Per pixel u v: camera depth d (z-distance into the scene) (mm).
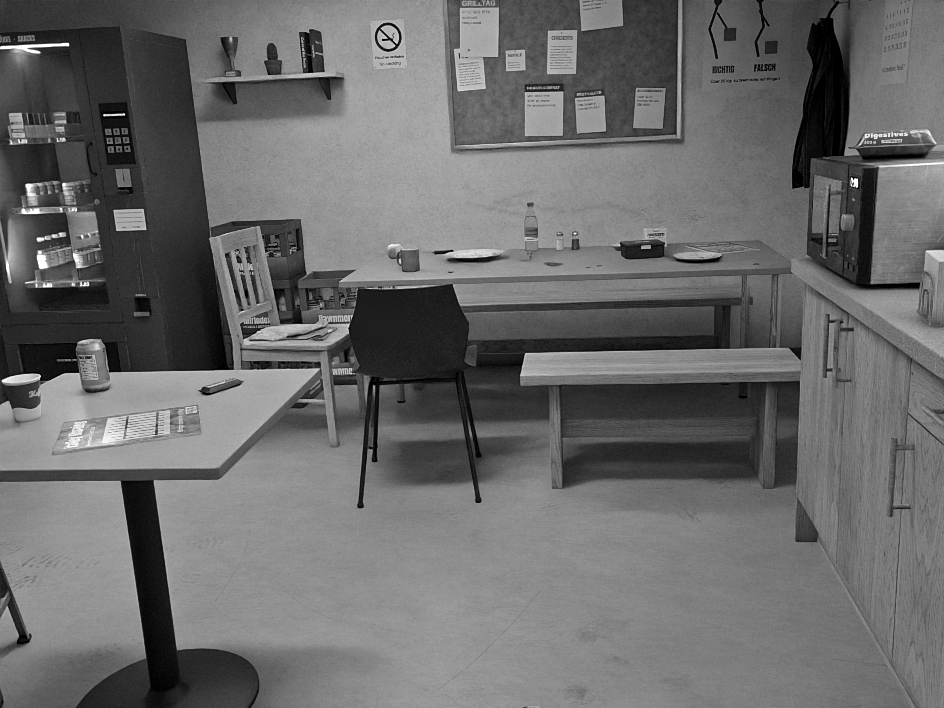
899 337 1804
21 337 4631
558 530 3064
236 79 4757
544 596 2647
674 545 2919
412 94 4853
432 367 3256
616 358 3446
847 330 2239
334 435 3962
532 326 5095
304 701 2223
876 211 2148
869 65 3759
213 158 5057
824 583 2649
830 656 2301
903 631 1946
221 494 3522
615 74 4702
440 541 3027
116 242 4451
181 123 4800
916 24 3245
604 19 4640
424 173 4949
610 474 3520
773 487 3313
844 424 2334
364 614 2600
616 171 4836
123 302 4524
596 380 3255
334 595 2714
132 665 2400
